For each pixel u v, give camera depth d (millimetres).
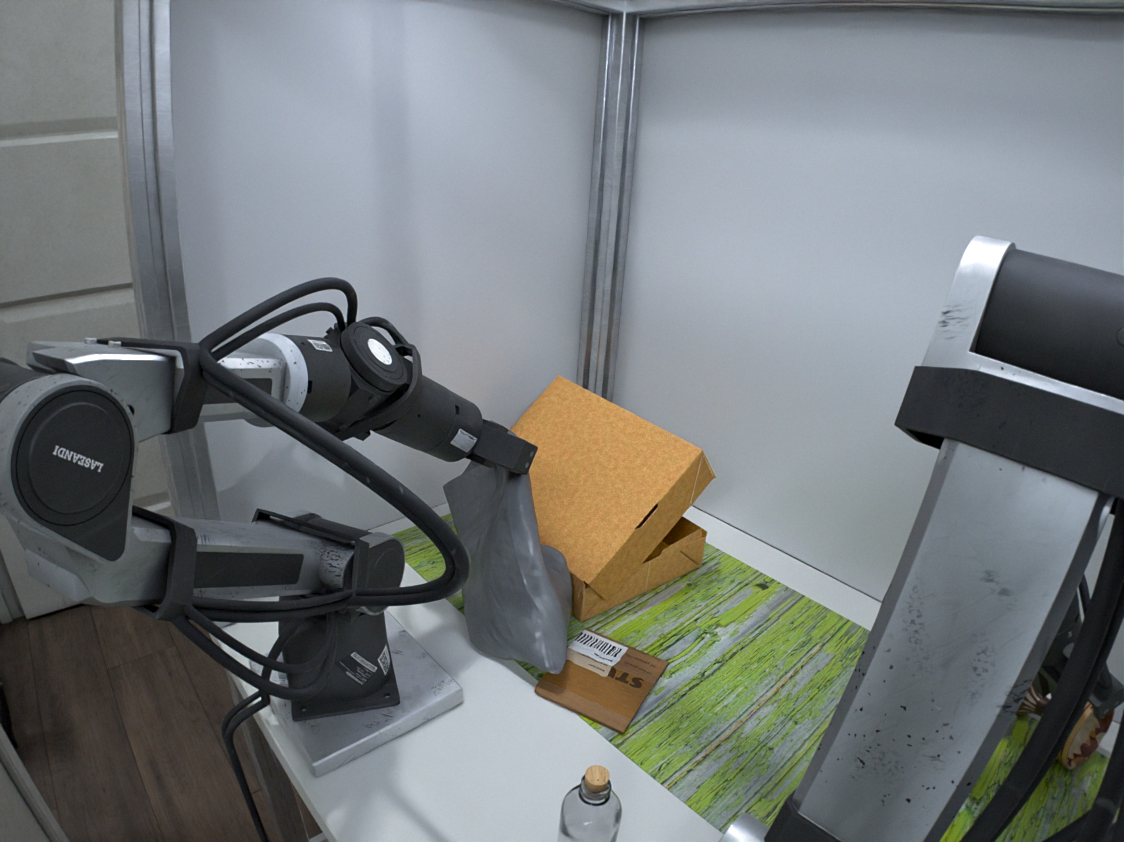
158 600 297
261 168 562
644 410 920
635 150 822
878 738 190
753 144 696
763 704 560
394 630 602
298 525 492
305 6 530
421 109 648
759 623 665
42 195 1223
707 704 559
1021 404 163
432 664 565
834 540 736
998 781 465
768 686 581
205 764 1198
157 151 464
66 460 217
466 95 677
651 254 845
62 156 1222
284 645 444
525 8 683
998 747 500
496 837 430
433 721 526
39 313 1307
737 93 693
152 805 1084
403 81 623
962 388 178
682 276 816
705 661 611
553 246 837
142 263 487
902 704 185
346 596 418
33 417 201
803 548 771
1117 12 395
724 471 838
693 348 830
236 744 1259
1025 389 163
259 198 571
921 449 635
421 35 616
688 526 760
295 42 538
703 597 704
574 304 899
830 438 713
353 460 286
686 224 792
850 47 583
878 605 698
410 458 798
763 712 551
